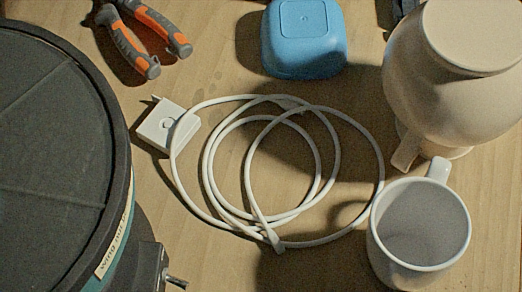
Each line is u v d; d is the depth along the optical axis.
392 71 0.603
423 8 0.578
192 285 0.640
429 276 0.547
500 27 0.564
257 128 0.719
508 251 0.645
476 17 0.570
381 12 0.788
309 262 0.647
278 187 0.686
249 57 0.764
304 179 0.689
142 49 0.774
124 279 0.559
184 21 0.791
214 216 0.673
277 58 0.725
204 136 0.717
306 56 0.720
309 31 0.722
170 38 0.746
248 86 0.745
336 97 0.734
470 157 0.694
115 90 0.749
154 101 0.736
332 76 0.747
